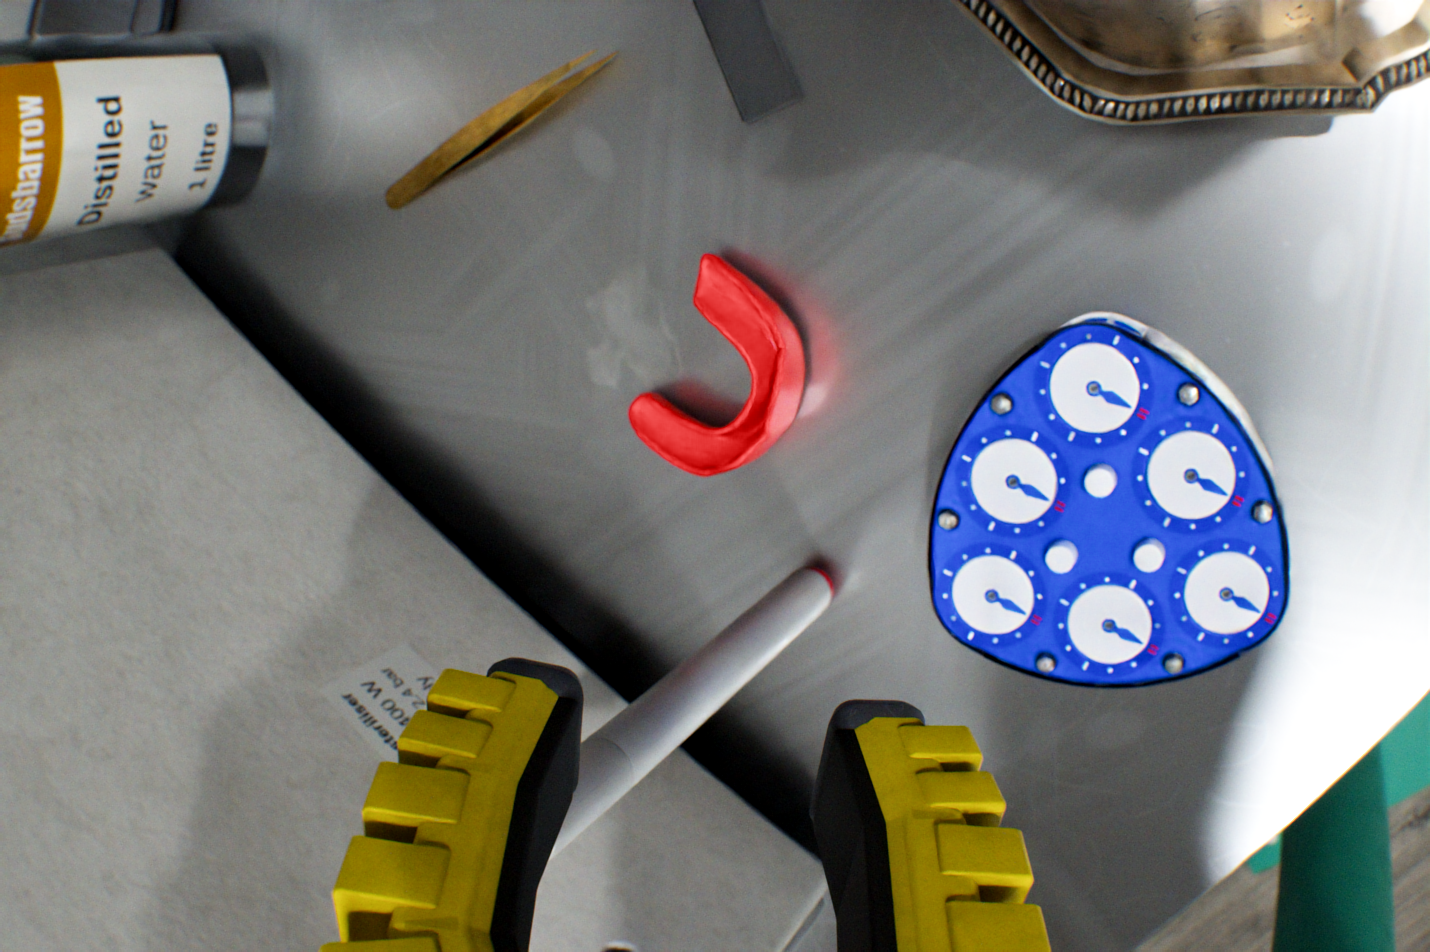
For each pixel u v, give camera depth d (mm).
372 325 400
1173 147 253
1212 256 255
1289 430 256
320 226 402
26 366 329
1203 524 253
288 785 266
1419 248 227
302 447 381
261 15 392
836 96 292
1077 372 260
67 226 338
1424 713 1029
